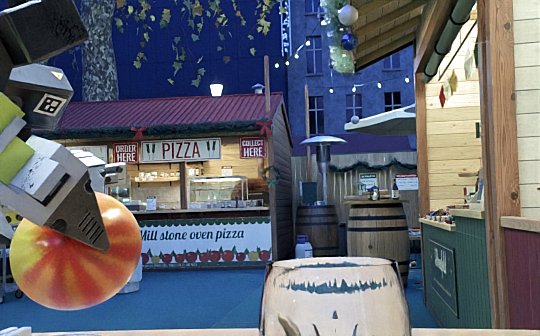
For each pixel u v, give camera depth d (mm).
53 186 347
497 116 2810
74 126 10410
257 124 9746
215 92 23298
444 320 4968
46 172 348
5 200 349
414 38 6413
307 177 13063
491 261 2974
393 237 7501
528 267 2417
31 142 388
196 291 7919
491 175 2877
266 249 10388
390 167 12865
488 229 2996
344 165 12979
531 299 2407
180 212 10605
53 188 359
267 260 10379
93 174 592
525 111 2826
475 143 6347
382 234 7486
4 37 414
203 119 10295
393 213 7559
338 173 12987
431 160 6392
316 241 10440
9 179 367
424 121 6387
